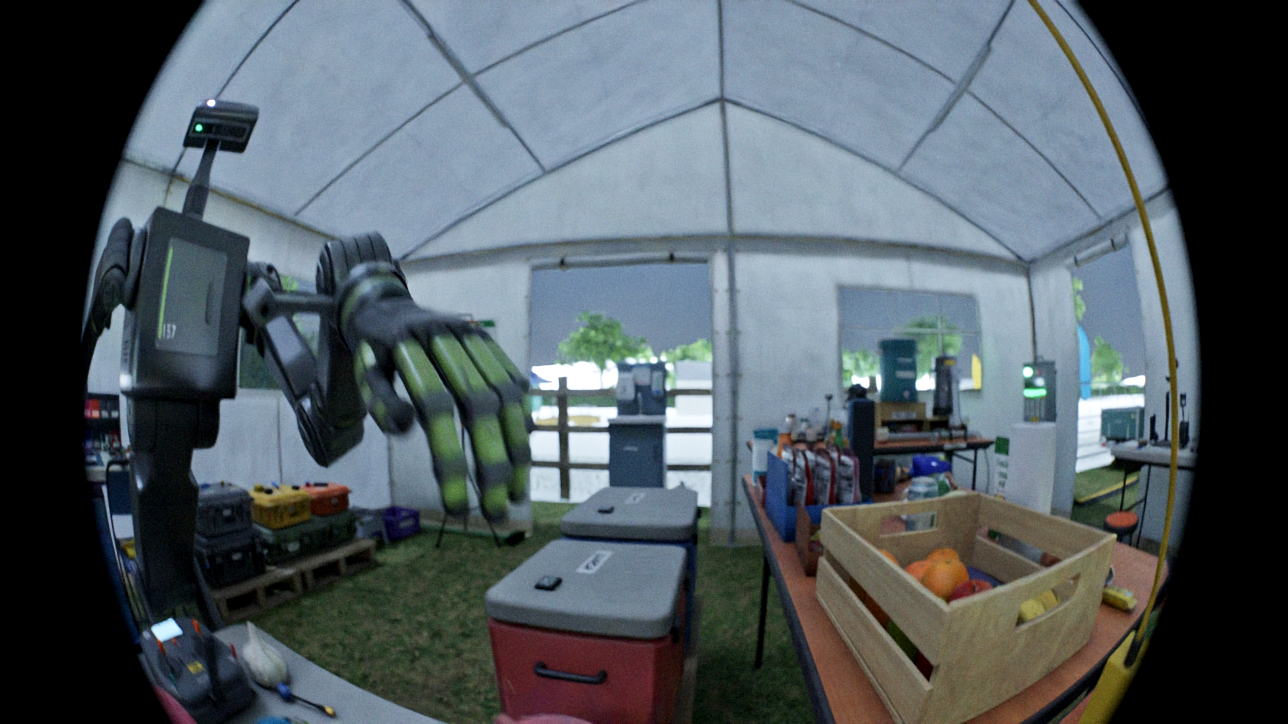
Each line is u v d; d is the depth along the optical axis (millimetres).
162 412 369
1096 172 1543
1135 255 1420
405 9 1715
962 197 3320
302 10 1206
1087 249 2203
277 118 1782
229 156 1691
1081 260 2271
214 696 163
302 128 2021
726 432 3748
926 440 3004
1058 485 2810
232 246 499
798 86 3214
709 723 1408
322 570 2481
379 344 246
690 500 1688
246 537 1699
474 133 3112
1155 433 1085
